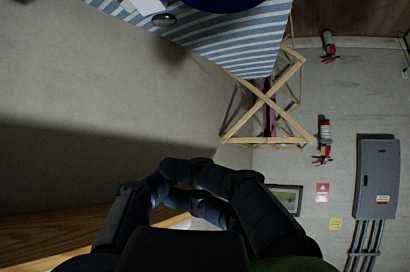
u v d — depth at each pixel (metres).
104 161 0.310
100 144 0.302
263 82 0.750
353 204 0.998
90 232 0.169
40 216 0.164
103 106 0.305
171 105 0.506
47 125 0.201
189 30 0.317
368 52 0.958
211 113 0.744
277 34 0.304
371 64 0.952
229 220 0.090
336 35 1.083
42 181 0.191
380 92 0.923
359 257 0.855
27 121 0.169
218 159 0.811
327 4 0.791
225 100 0.889
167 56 0.475
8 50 0.122
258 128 1.436
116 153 0.338
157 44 0.431
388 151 0.814
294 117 1.296
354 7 0.717
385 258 0.762
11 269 0.062
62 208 0.219
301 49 1.271
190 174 0.105
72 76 0.234
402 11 0.535
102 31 0.272
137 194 0.082
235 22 0.285
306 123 1.246
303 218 1.189
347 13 0.798
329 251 1.034
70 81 0.232
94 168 0.288
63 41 0.202
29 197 0.167
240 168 1.126
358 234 0.935
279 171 1.326
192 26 0.303
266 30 0.298
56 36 0.188
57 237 0.132
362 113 1.011
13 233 0.101
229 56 0.422
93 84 0.278
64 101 0.227
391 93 0.869
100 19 0.259
